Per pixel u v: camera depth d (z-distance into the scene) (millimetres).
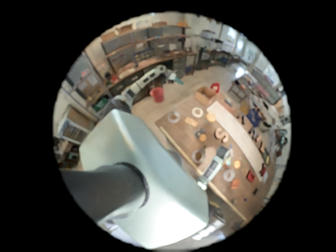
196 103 852
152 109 1788
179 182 108
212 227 76
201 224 62
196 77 2254
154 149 131
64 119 544
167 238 50
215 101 869
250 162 586
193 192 104
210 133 726
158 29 810
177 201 84
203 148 678
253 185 475
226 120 769
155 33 894
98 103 1188
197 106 837
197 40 1516
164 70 482
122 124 128
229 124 752
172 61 1421
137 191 66
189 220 68
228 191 510
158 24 563
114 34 372
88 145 110
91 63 617
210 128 744
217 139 699
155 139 149
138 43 817
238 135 704
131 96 459
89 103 980
